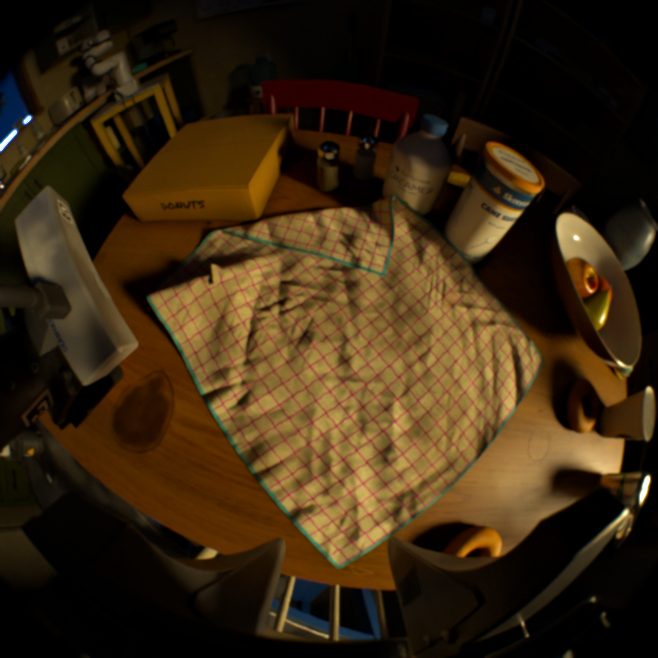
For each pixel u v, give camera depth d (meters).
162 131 1.303
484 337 0.299
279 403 0.269
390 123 1.255
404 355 0.289
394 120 0.466
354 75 0.930
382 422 0.264
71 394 0.091
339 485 0.241
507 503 0.225
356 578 0.200
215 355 0.285
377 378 0.280
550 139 0.894
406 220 0.342
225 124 0.357
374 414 0.267
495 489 0.234
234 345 0.289
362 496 0.237
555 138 0.861
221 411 0.264
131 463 0.235
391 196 0.315
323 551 0.213
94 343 0.069
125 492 0.220
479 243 0.289
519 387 0.277
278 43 0.877
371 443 0.256
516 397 0.272
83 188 0.810
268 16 0.655
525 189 0.186
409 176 0.273
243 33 0.778
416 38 0.683
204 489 0.234
